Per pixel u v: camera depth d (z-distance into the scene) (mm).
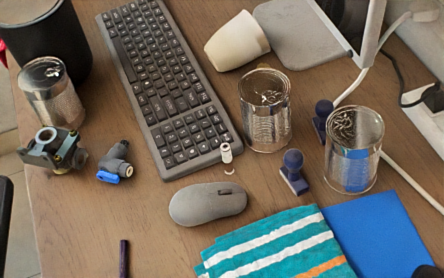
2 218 1197
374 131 728
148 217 807
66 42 896
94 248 784
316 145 858
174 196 794
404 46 974
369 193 794
